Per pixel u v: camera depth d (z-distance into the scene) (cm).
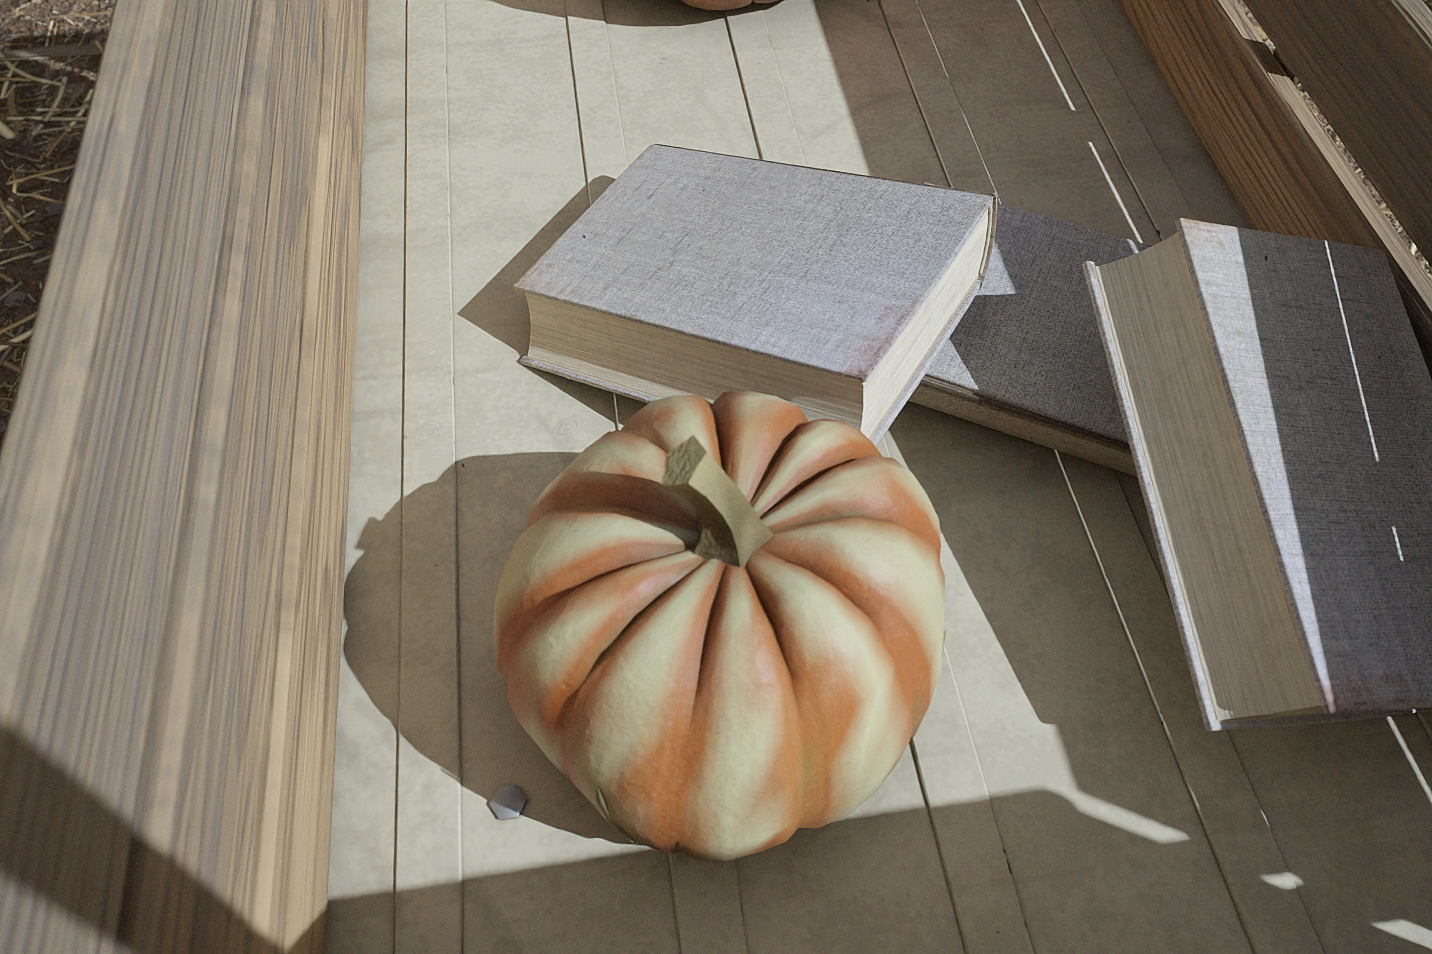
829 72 64.2
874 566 32.5
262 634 34.5
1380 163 46.6
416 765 40.8
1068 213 57.5
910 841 39.4
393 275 55.1
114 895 23.8
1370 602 37.4
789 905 38.2
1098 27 66.5
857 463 35.0
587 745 32.5
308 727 37.9
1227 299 40.2
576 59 64.5
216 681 30.5
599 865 39.0
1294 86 53.2
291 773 35.6
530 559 34.6
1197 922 38.0
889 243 45.1
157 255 30.3
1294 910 38.0
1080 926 37.9
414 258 55.4
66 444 24.2
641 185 52.8
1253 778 40.8
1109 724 41.9
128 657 25.7
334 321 48.3
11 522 22.8
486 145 60.6
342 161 54.0
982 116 61.9
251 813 31.9
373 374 51.5
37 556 22.6
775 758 31.6
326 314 47.1
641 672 31.2
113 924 23.7
